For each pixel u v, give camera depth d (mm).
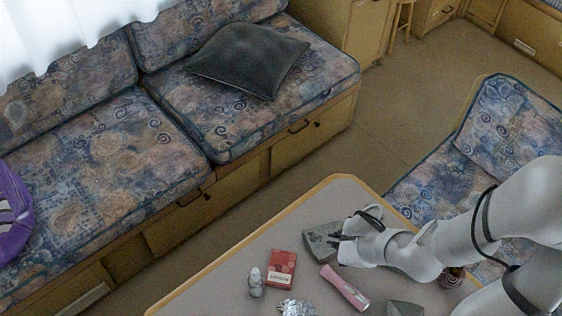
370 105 2446
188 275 1778
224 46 1769
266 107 1746
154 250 1706
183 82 1793
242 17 1944
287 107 1775
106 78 1634
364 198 1223
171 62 1832
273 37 1823
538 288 449
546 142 1361
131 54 1678
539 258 470
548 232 393
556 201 380
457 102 2513
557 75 2747
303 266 1088
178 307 1002
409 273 699
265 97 1692
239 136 1662
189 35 1807
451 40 2892
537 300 446
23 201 1310
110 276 1628
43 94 1485
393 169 2180
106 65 1607
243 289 1041
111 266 1592
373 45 2455
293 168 2147
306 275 1074
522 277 472
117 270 1637
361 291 1055
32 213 1325
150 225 1584
